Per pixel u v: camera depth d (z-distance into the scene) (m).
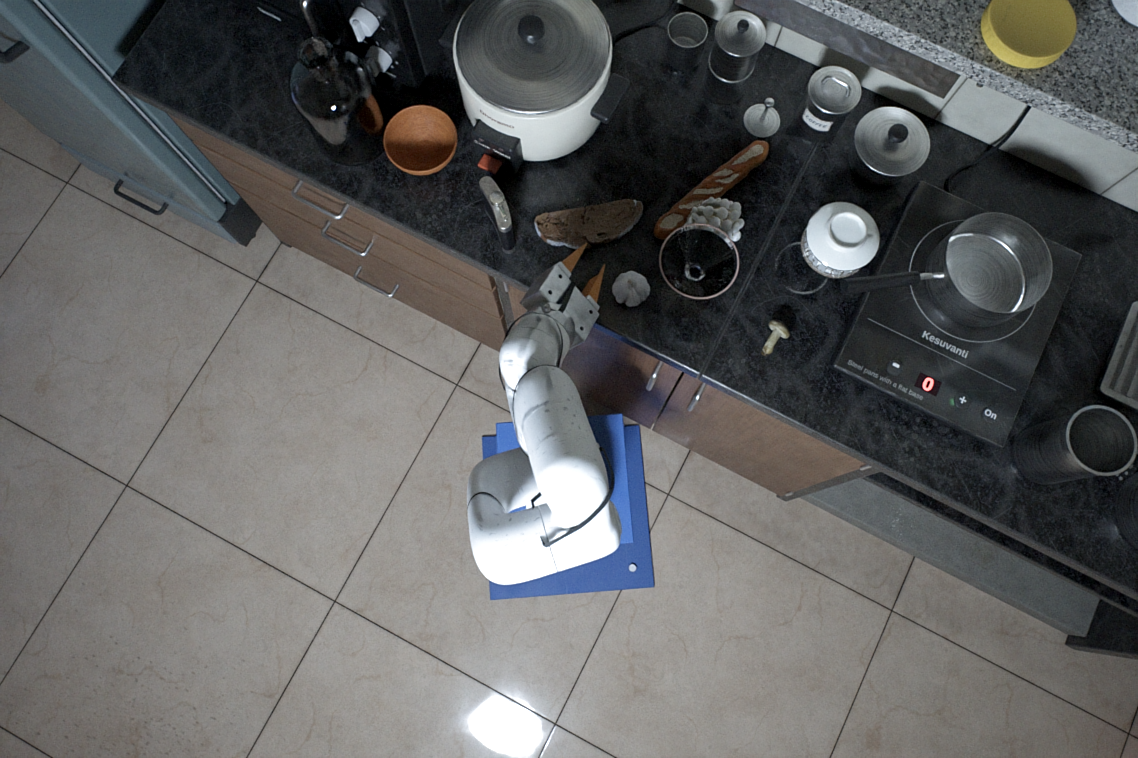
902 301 1.321
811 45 1.440
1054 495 1.318
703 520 2.136
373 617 2.079
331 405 2.195
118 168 2.071
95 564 2.103
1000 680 2.056
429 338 2.236
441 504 2.141
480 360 2.224
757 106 1.460
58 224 2.301
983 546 2.048
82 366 2.214
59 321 2.240
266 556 2.110
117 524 2.125
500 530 0.973
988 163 1.442
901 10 0.959
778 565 2.113
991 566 2.037
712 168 1.436
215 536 2.120
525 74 1.267
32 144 2.353
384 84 1.467
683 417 1.800
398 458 2.166
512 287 1.524
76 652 2.057
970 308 1.251
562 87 1.269
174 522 2.127
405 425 2.185
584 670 2.055
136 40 1.578
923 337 1.308
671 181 1.431
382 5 1.238
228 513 2.132
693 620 2.082
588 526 0.946
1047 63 0.941
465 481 2.154
